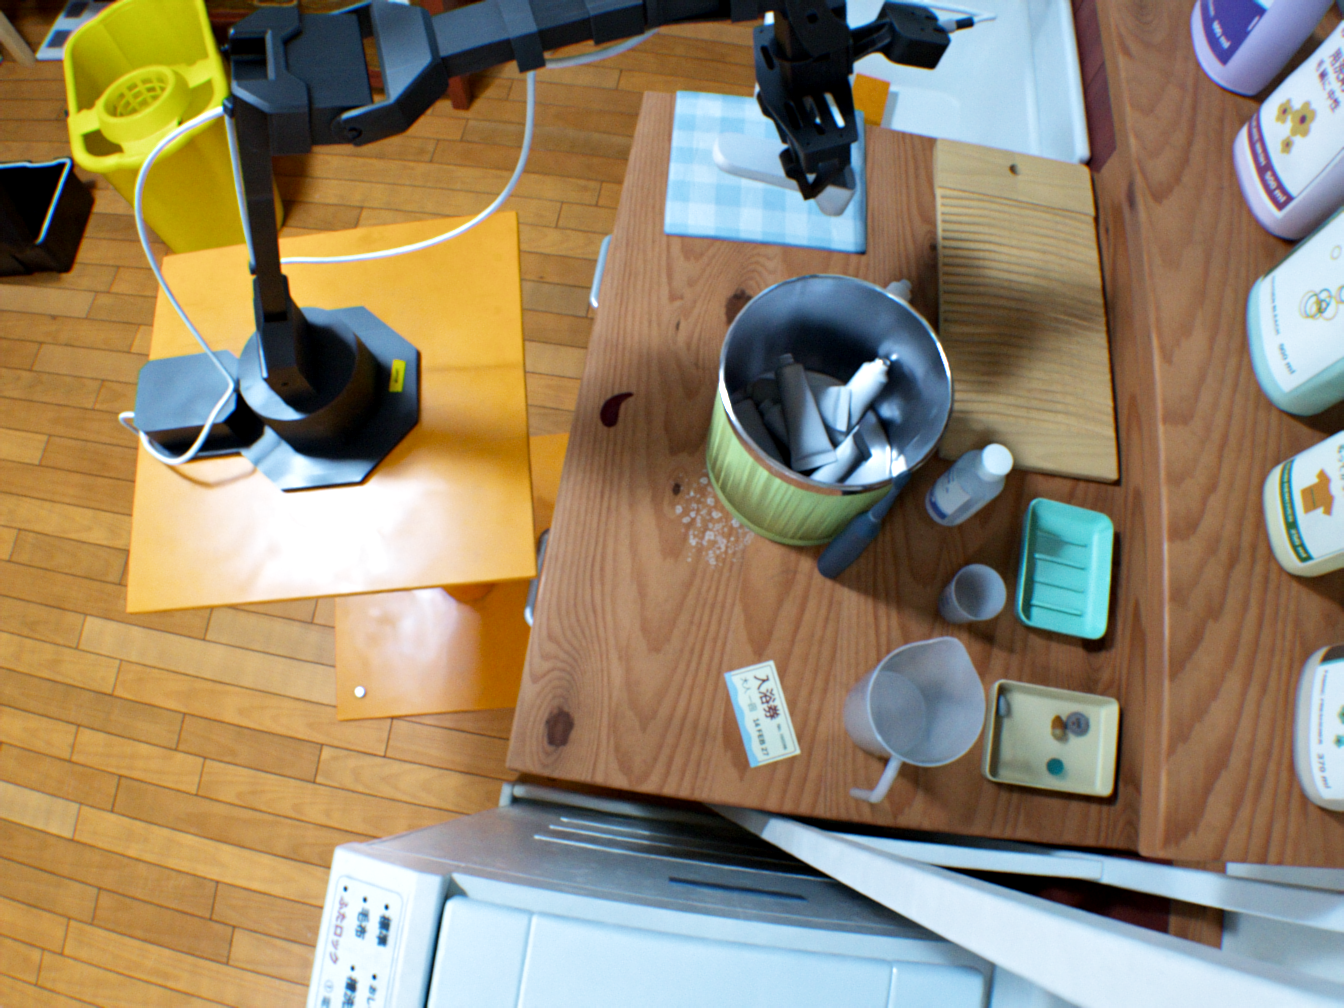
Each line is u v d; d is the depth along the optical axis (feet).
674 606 2.453
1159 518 1.296
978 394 2.632
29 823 4.738
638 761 2.324
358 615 5.166
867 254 2.821
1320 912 1.289
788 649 2.425
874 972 1.666
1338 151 1.238
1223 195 1.486
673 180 2.871
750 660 2.414
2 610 5.130
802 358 2.567
